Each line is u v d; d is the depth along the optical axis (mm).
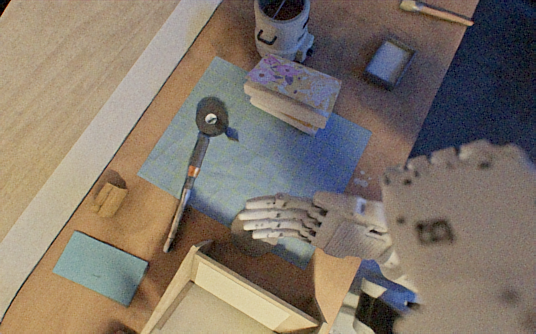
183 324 416
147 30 461
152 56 534
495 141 1503
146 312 493
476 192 110
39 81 342
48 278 507
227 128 571
